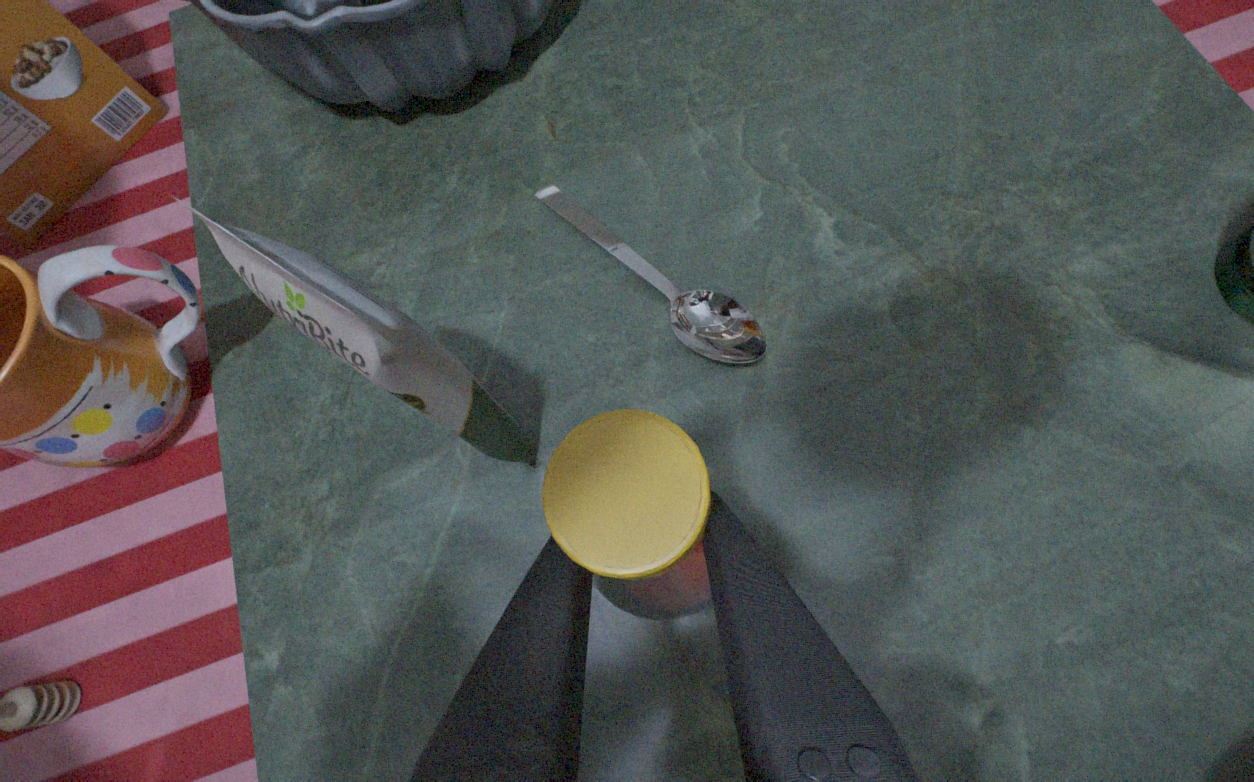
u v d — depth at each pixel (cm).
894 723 27.8
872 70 39.3
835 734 8.6
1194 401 30.8
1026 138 36.6
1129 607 28.2
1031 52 38.5
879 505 30.8
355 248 39.2
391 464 34.3
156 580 33.7
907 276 34.6
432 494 33.5
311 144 42.3
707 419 33.2
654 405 33.7
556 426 33.9
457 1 34.1
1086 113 36.7
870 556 30.1
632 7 43.2
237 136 43.3
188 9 48.1
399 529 33.0
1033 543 29.5
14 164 39.1
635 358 34.7
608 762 28.5
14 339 33.2
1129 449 30.4
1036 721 27.2
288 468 34.8
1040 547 29.4
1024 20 39.3
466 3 34.4
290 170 41.8
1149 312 32.5
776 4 41.9
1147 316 32.4
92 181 43.1
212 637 32.3
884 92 38.7
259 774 29.9
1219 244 33.3
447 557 32.3
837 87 39.2
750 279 35.6
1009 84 37.9
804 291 35.0
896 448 31.6
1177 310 32.4
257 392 36.6
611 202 38.2
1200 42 37.6
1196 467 29.8
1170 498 29.5
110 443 32.1
